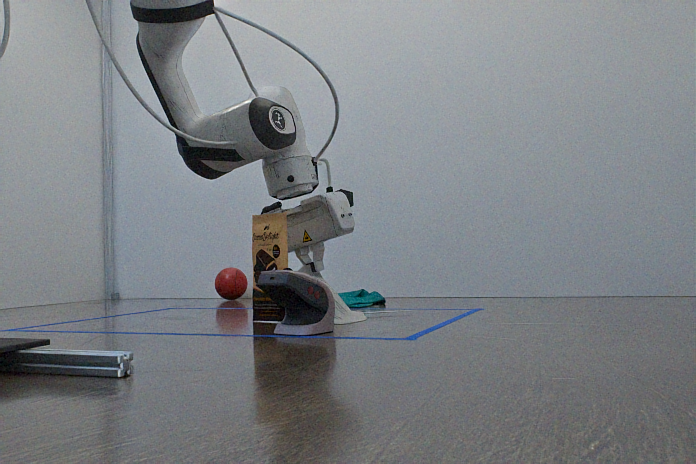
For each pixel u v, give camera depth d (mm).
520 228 1462
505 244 1474
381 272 1584
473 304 1279
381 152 1594
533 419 378
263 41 1731
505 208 1476
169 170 1834
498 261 1478
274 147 992
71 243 1774
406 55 1577
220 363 621
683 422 362
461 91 1523
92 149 1863
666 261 1348
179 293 1808
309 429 370
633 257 1372
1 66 1588
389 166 1585
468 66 1519
